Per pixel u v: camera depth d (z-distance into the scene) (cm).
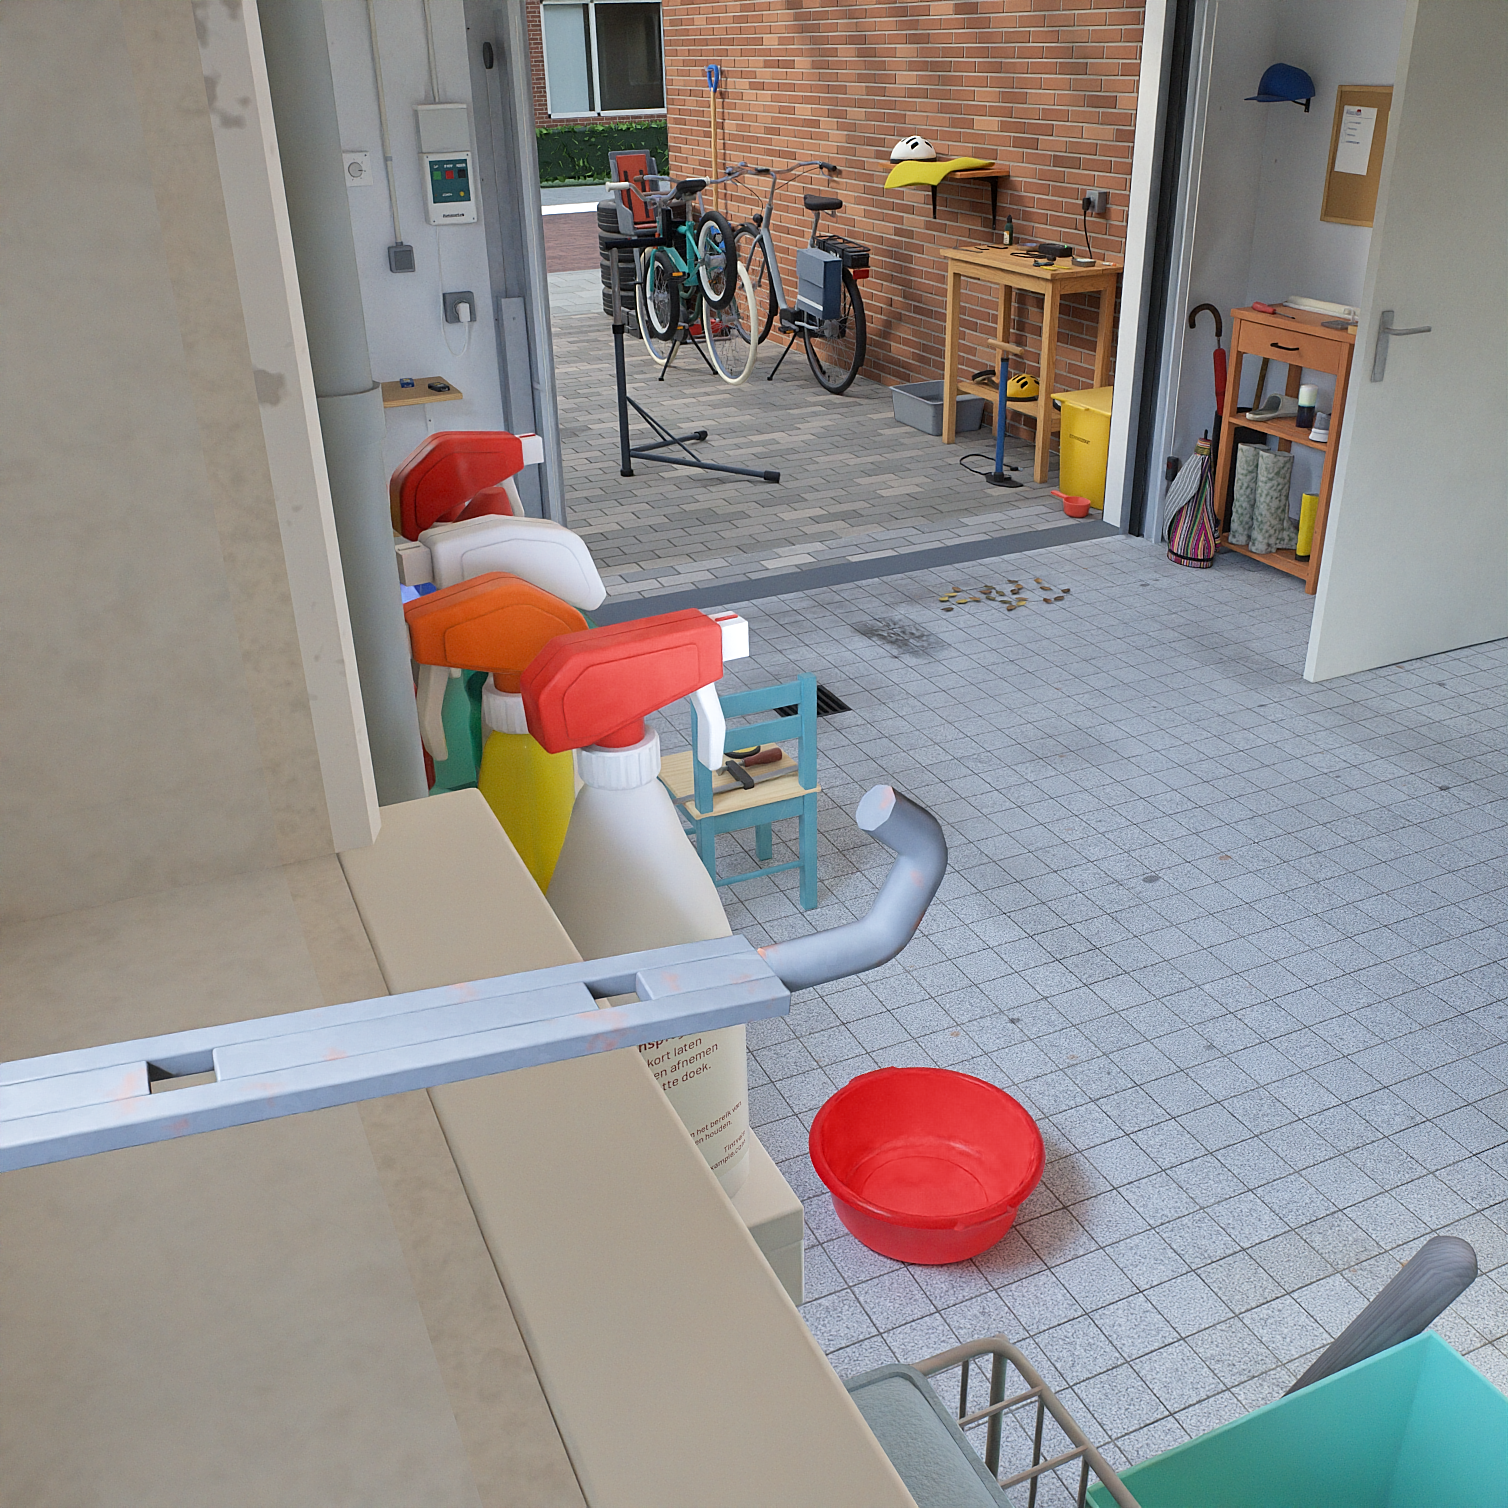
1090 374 653.7
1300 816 369.7
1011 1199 232.0
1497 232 400.6
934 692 444.4
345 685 33.2
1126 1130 266.3
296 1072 19.0
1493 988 302.3
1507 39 375.8
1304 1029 291.6
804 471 670.7
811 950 22.3
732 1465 19.6
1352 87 488.9
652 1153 25.1
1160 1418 211.0
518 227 429.3
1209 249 540.5
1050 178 651.4
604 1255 23.0
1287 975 308.3
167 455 29.7
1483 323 412.0
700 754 62.1
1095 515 600.5
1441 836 358.9
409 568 64.6
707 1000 21.2
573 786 71.7
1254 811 372.7
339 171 37.9
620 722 57.8
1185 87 505.9
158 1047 19.3
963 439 716.2
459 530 65.7
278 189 28.7
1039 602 511.2
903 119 753.2
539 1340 21.6
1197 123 500.4
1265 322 503.6
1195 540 535.0
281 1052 19.4
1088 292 643.9
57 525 29.3
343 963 30.5
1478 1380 65.8
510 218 434.0
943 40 705.8
